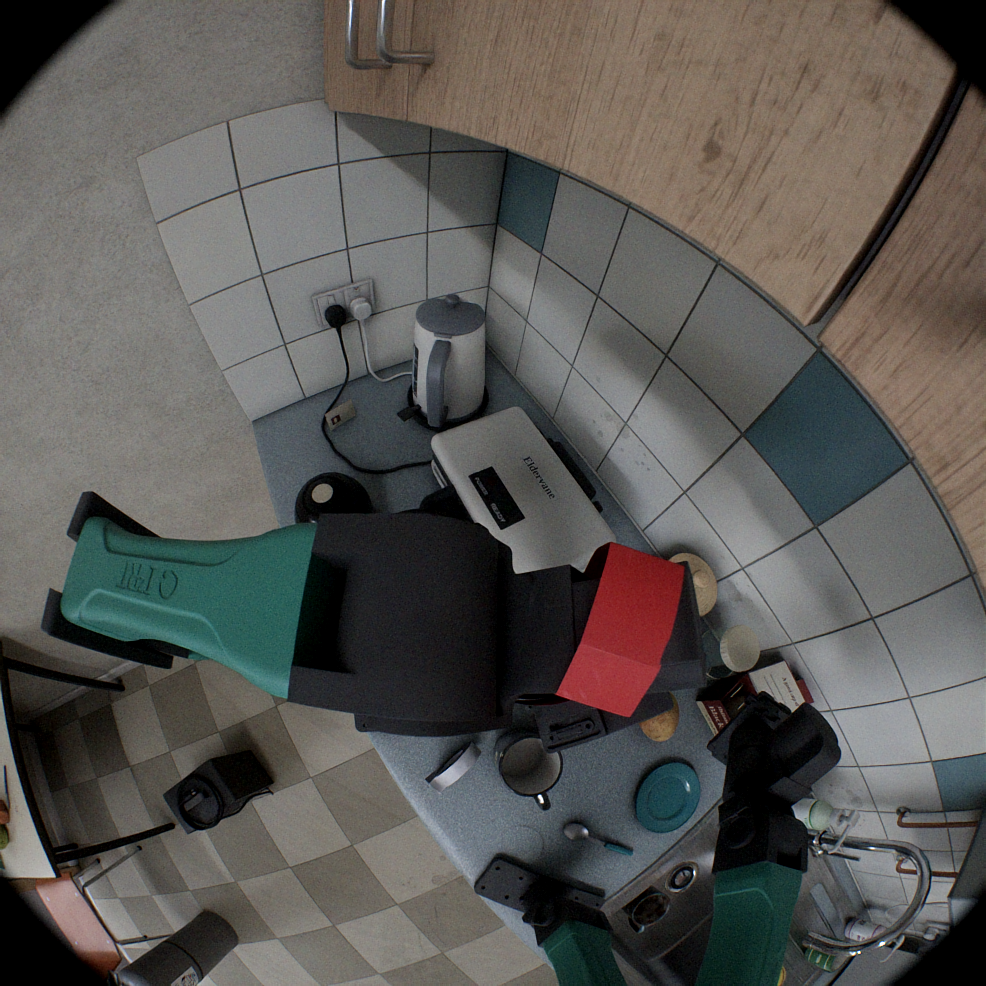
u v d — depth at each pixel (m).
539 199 0.502
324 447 0.671
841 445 0.294
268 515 0.953
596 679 0.116
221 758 0.813
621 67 0.067
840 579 0.339
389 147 0.397
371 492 0.638
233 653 0.099
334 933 0.670
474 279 0.717
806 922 0.250
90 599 0.107
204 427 0.611
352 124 0.337
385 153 0.403
